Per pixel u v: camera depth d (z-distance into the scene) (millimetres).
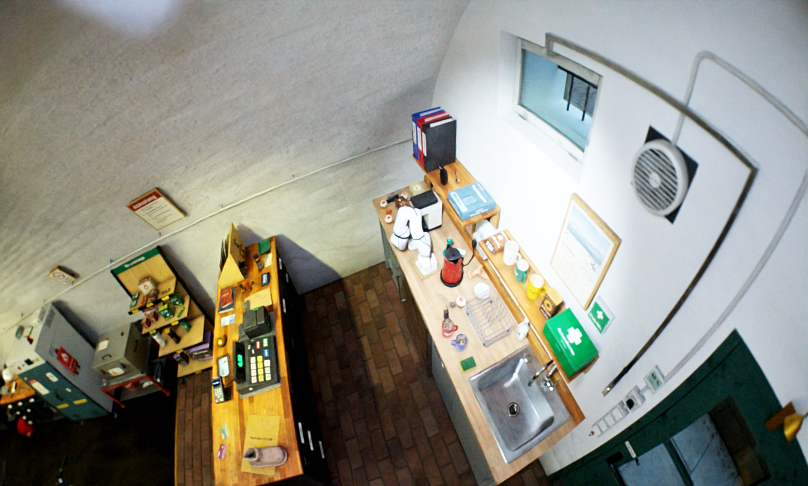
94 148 1131
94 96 821
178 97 1244
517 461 1339
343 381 2742
